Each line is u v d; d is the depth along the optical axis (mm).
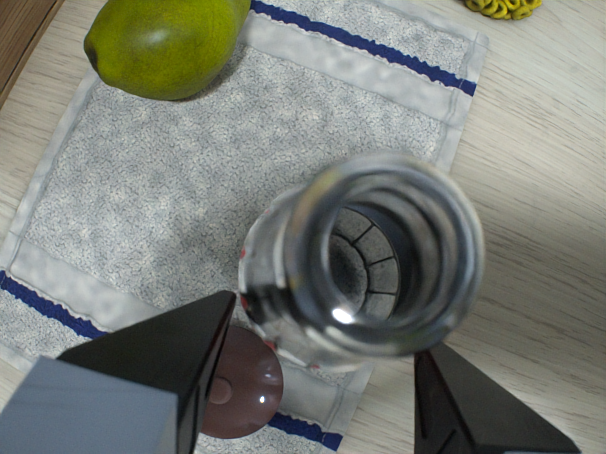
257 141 230
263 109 233
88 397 59
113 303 219
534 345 217
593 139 234
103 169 229
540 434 80
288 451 207
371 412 214
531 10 240
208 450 208
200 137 231
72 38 246
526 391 214
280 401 205
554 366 215
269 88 235
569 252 224
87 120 234
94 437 54
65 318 218
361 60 237
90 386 61
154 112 233
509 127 235
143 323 98
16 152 236
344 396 211
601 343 216
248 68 236
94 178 229
